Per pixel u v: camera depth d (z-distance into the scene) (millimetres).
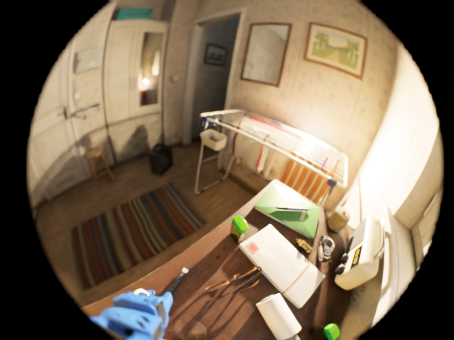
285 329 132
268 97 1212
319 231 390
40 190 572
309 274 261
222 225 376
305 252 327
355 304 157
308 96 978
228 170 1819
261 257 299
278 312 164
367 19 284
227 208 1507
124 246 889
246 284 250
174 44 1398
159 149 1681
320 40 680
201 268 268
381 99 578
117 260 758
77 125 950
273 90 1153
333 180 566
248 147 961
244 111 1314
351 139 866
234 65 1272
